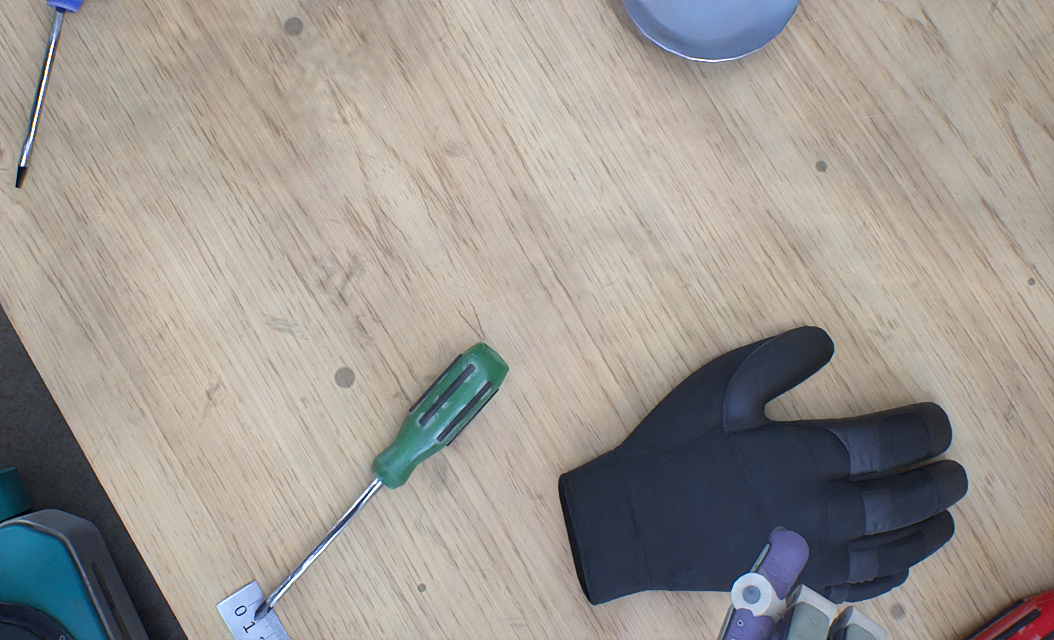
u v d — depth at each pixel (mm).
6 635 1314
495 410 761
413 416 737
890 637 748
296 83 778
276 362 764
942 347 763
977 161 773
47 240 770
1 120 777
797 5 753
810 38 780
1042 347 763
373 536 754
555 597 751
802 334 745
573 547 746
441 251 769
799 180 772
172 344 765
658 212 771
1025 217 770
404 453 736
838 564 708
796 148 774
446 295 767
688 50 762
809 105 776
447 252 769
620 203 771
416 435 734
